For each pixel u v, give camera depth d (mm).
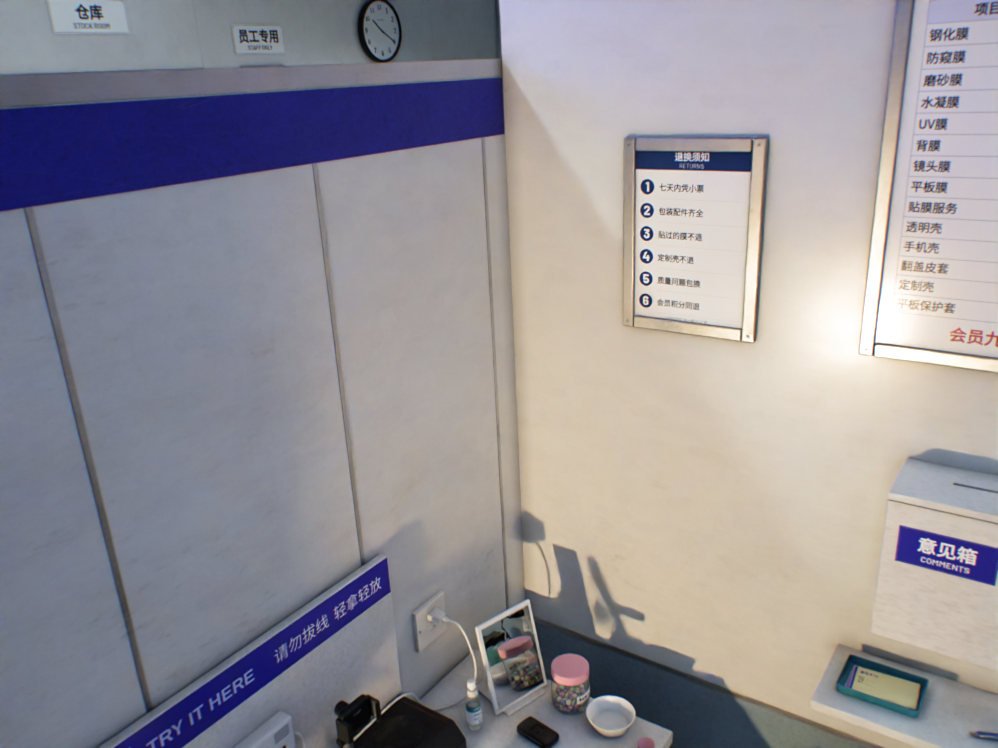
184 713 1141
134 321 1007
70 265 932
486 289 1592
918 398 1284
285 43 3795
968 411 1249
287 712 1306
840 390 1349
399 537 1498
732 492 1521
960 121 1133
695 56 1314
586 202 1505
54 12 2960
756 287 1362
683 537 1613
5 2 2830
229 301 1115
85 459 984
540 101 1494
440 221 1447
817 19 1200
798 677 1564
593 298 1560
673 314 1468
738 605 1590
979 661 1226
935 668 1405
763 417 1440
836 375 1345
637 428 1595
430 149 1394
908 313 1247
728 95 1304
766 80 1265
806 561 1479
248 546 1212
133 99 961
